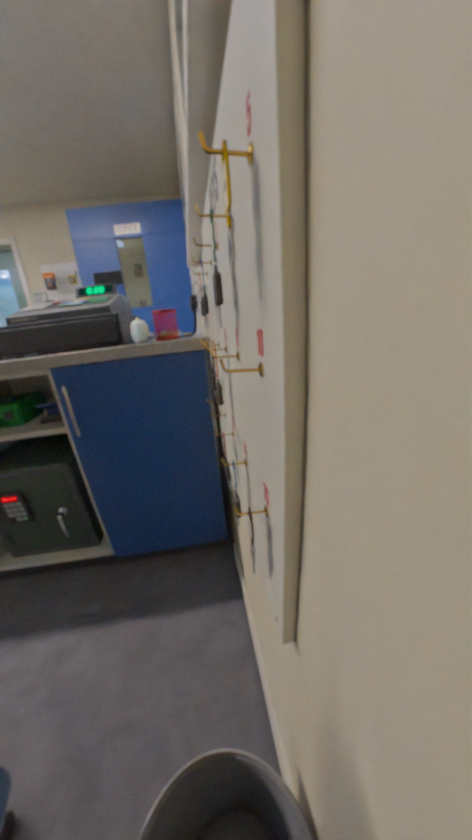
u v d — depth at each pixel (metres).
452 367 0.075
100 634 0.856
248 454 0.373
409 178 0.078
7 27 0.978
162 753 0.580
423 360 0.086
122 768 0.558
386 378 0.105
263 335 0.215
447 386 0.078
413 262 0.083
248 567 0.759
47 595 1.004
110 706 0.670
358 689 0.159
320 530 0.195
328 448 0.166
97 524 1.121
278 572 0.278
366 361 0.116
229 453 0.663
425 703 0.100
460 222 0.066
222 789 0.447
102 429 0.863
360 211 0.103
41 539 1.052
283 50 0.116
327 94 0.109
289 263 0.154
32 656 0.793
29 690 0.707
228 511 1.379
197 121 0.302
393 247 0.090
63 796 0.518
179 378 0.846
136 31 1.062
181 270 2.231
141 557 1.166
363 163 0.096
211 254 0.482
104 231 2.056
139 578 1.066
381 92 0.082
